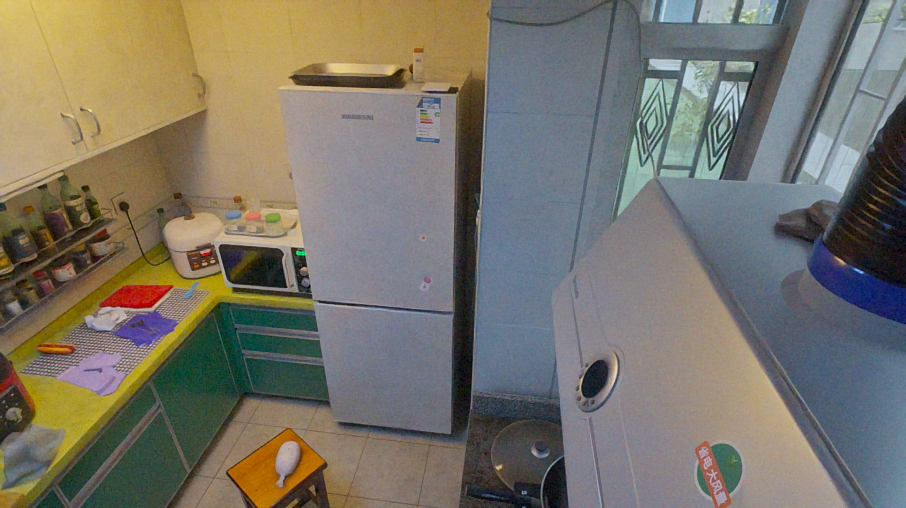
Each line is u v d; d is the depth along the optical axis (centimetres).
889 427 43.3
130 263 244.3
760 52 117.4
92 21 173.5
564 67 122.3
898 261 48.7
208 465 235.1
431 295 200.4
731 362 54.8
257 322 238.5
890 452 41.0
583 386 79.7
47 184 197.0
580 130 129.8
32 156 155.5
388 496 221.9
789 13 112.5
